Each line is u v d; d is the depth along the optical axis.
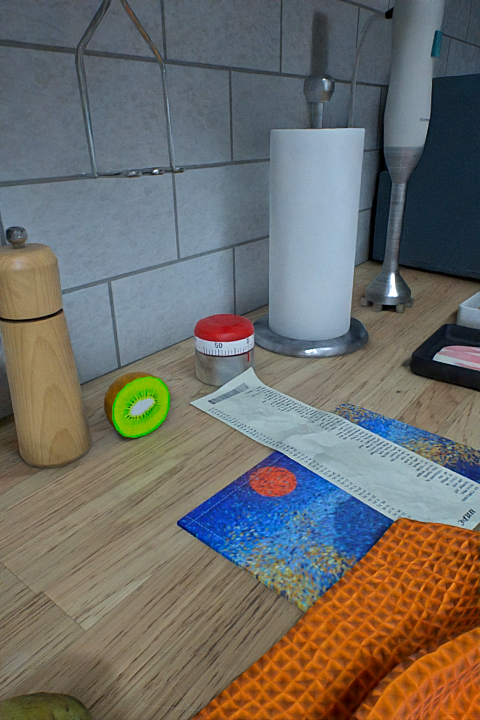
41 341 0.362
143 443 0.429
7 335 0.359
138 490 0.374
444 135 0.812
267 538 0.325
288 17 0.637
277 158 0.539
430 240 0.879
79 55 0.368
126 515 0.350
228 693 0.236
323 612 0.271
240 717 0.227
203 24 0.536
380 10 0.803
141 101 0.499
